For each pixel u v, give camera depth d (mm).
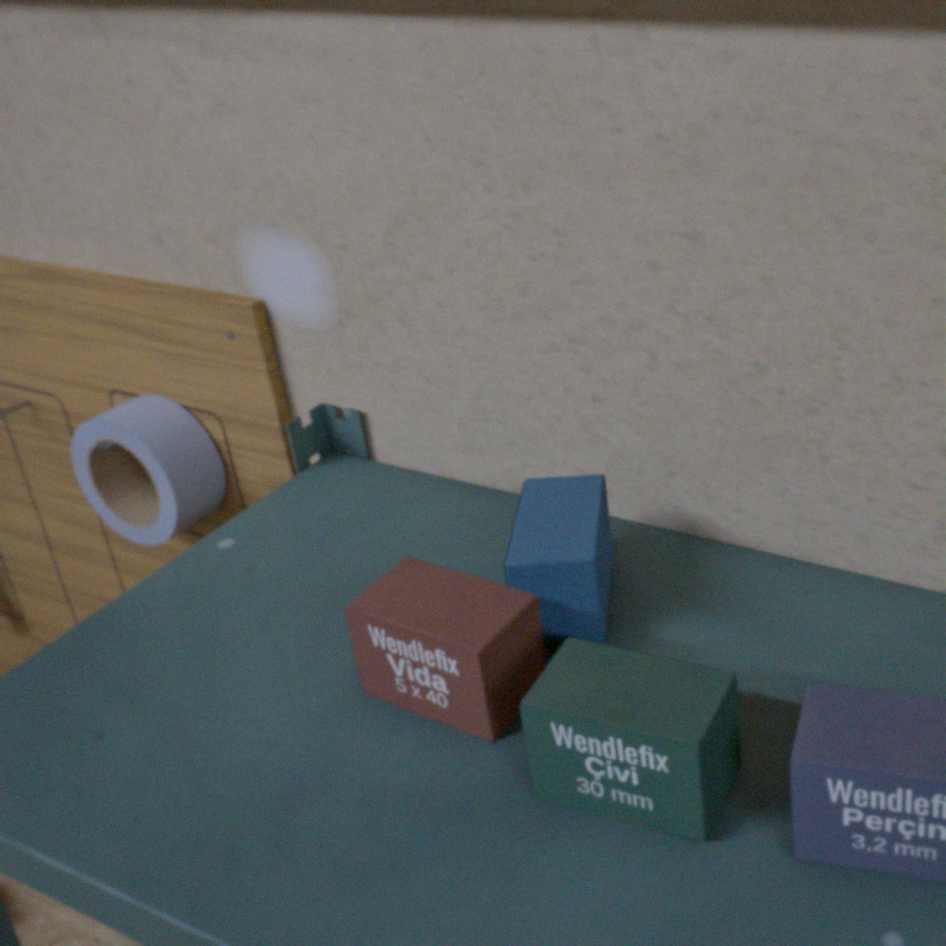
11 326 981
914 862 494
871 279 625
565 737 524
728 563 715
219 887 511
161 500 893
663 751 505
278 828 540
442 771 568
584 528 653
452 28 677
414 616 587
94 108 842
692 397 711
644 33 624
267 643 665
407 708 608
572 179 684
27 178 910
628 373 725
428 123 714
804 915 484
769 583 694
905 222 603
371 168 749
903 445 659
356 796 556
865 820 490
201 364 889
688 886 500
